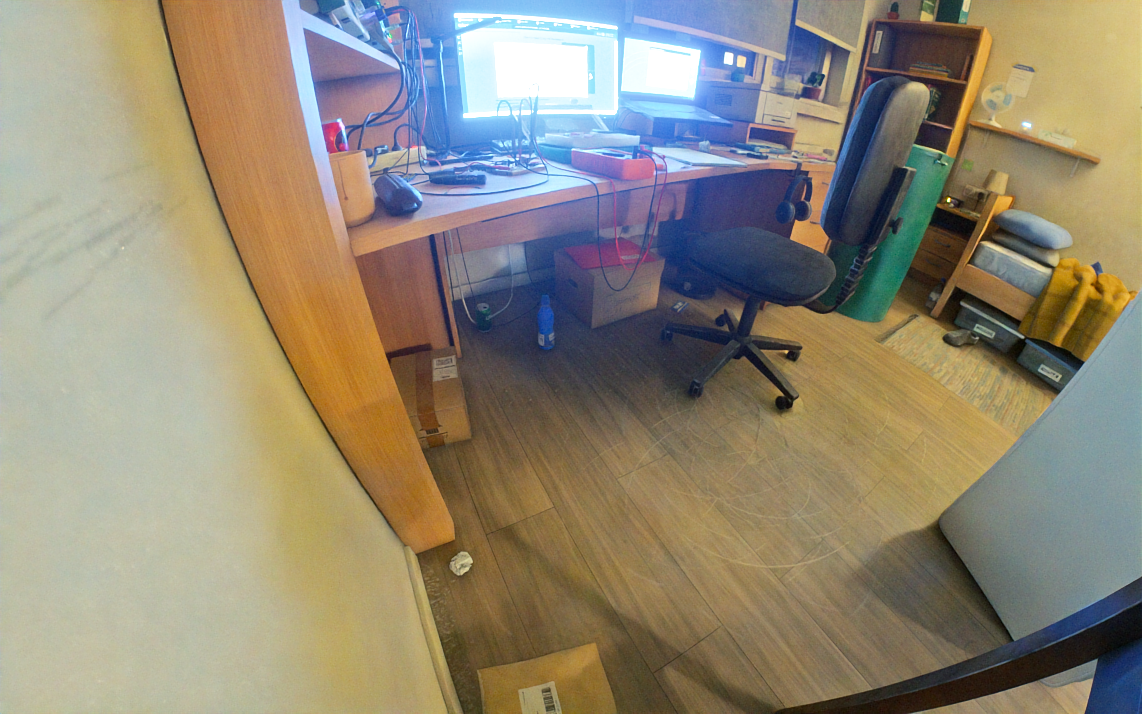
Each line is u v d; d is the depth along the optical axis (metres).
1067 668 0.130
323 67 0.551
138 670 0.089
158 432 0.163
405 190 0.486
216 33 0.216
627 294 1.591
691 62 1.189
